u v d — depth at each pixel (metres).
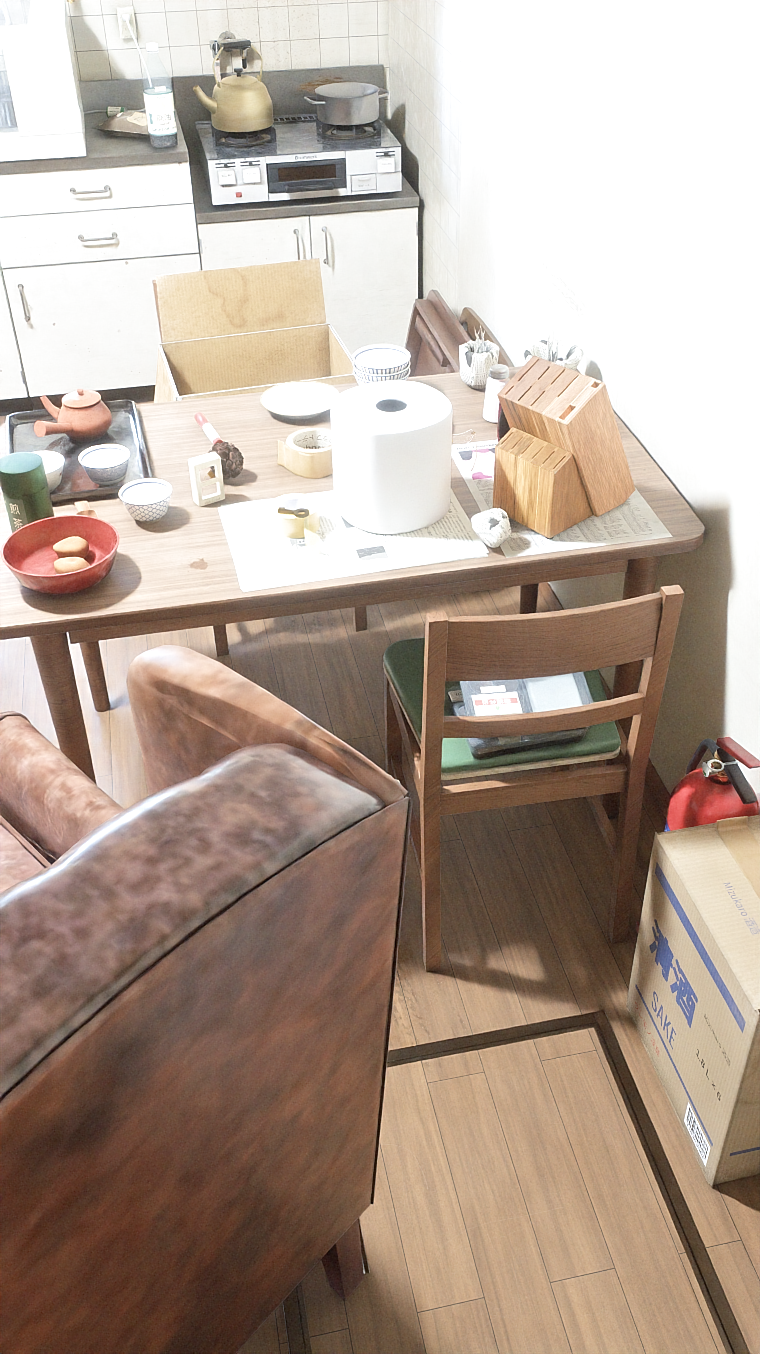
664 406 2.277
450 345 3.341
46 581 1.901
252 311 2.859
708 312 2.046
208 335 2.860
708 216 2.000
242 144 3.788
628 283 2.366
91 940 0.917
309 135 3.905
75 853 0.995
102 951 0.909
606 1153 1.956
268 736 1.181
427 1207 1.889
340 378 2.681
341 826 1.050
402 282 4.063
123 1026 0.909
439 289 3.891
